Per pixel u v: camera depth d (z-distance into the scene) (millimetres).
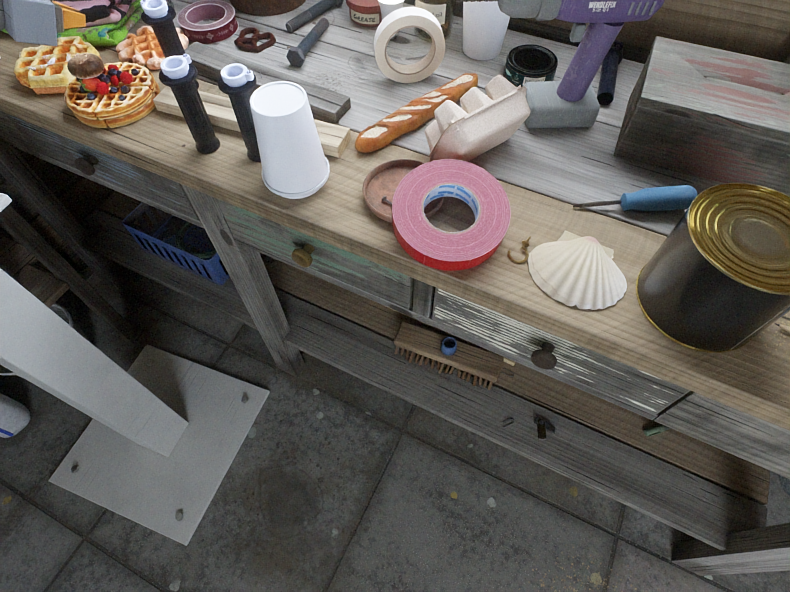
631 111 687
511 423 1123
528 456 1088
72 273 1202
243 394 1398
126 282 1625
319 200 669
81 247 1418
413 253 598
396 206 607
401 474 1291
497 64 838
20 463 1312
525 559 1183
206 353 1484
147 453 1310
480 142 645
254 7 912
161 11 689
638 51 870
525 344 695
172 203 872
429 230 594
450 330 770
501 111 645
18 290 748
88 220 1464
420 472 1294
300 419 1373
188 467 1290
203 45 836
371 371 1197
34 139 933
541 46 809
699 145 650
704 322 505
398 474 1291
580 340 578
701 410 627
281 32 894
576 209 658
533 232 637
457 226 643
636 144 686
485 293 592
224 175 696
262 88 590
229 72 615
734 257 463
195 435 1335
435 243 588
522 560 1182
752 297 452
